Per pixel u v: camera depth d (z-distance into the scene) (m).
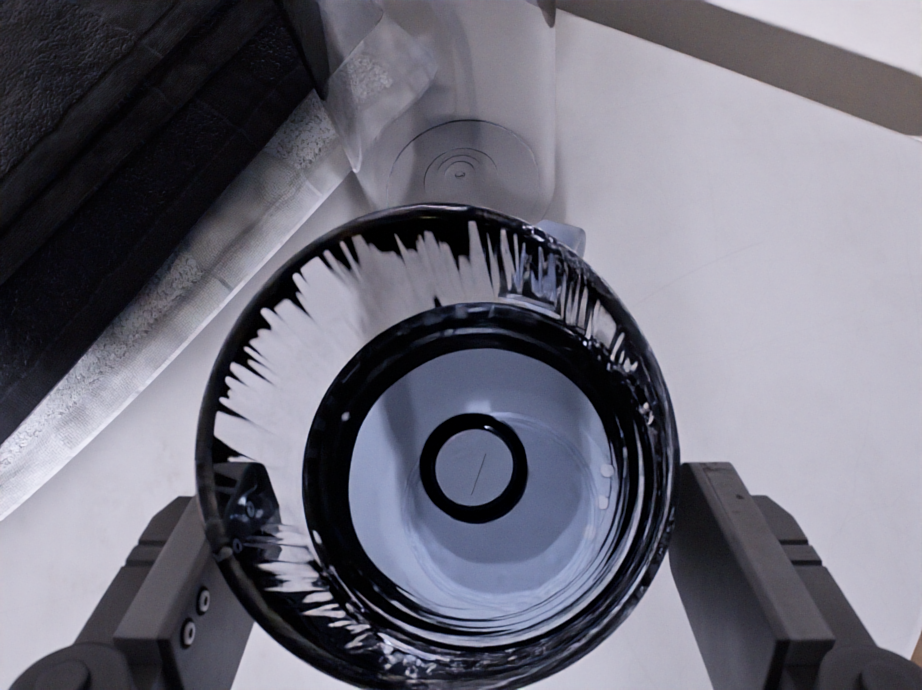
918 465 0.171
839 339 0.184
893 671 0.067
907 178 0.197
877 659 0.070
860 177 0.199
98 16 0.207
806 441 0.177
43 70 0.203
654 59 0.223
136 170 0.198
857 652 0.071
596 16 0.292
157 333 0.200
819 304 0.188
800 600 0.079
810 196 0.199
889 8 0.219
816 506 0.171
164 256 0.200
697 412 0.183
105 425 0.198
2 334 0.190
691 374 0.187
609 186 0.209
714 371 0.186
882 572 0.164
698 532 0.100
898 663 0.069
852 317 0.186
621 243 0.202
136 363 0.198
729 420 0.181
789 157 0.204
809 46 0.248
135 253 0.198
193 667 0.082
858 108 0.260
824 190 0.199
